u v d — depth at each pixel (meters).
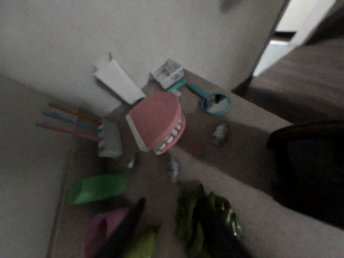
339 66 0.937
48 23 0.233
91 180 0.192
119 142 0.342
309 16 1.021
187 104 0.314
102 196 0.202
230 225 0.139
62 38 0.258
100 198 0.201
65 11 0.234
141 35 0.339
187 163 0.226
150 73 0.452
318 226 0.126
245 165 0.184
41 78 0.288
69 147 0.276
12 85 0.255
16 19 0.210
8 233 0.136
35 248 0.145
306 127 0.113
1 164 0.166
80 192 0.169
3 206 0.145
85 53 0.299
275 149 0.143
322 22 1.048
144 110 0.236
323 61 1.014
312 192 0.088
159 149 0.244
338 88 0.858
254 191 0.163
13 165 0.176
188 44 0.450
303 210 0.090
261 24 0.605
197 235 0.138
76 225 0.183
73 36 0.265
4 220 0.139
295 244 0.126
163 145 0.231
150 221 0.198
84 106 0.403
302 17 1.107
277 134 0.139
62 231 0.165
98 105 0.430
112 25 0.288
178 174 0.221
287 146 0.125
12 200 0.154
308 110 0.864
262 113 0.216
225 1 0.404
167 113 0.201
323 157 0.096
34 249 0.144
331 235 0.119
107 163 0.323
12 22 0.210
